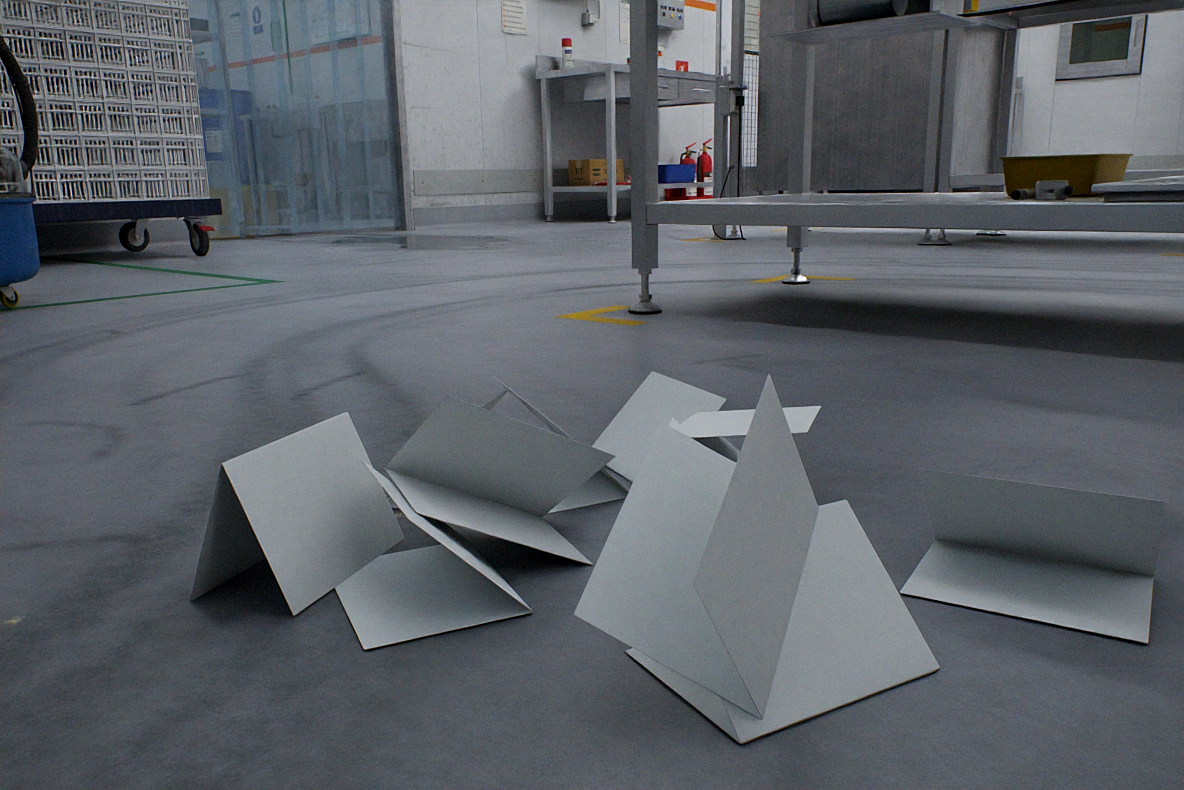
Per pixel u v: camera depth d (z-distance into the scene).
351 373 1.378
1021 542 0.664
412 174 5.264
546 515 0.781
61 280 2.843
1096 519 0.602
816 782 0.433
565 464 0.712
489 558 0.695
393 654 0.558
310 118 8.163
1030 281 2.298
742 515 0.460
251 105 9.502
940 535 0.701
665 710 0.493
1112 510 0.586
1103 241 3.434
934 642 0.558
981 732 0.469
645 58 1.793
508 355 1.491
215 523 0.621
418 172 5.285
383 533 0.712
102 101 3.364
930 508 0.671
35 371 1.443
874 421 1.051
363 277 2.754
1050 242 3.449
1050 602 0.602
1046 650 0.547
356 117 7.636
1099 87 7.627
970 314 1.804
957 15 1.866
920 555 0.684
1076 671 0.524
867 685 0.503
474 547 0.716
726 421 0.758
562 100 6.070
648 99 1.815
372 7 8.351
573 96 5.872
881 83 3.527
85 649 0.573
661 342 1.577
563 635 0.576
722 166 3.937
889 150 3.553
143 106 3.476
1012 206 1.407
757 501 0.477
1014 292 2.104
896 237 3.895
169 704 0.510
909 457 0.917
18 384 1.351
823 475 0.868
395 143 5.205
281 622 0.602
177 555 0.715
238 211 5.950
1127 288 2.125
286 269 3.060
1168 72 7.307
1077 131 7.787
